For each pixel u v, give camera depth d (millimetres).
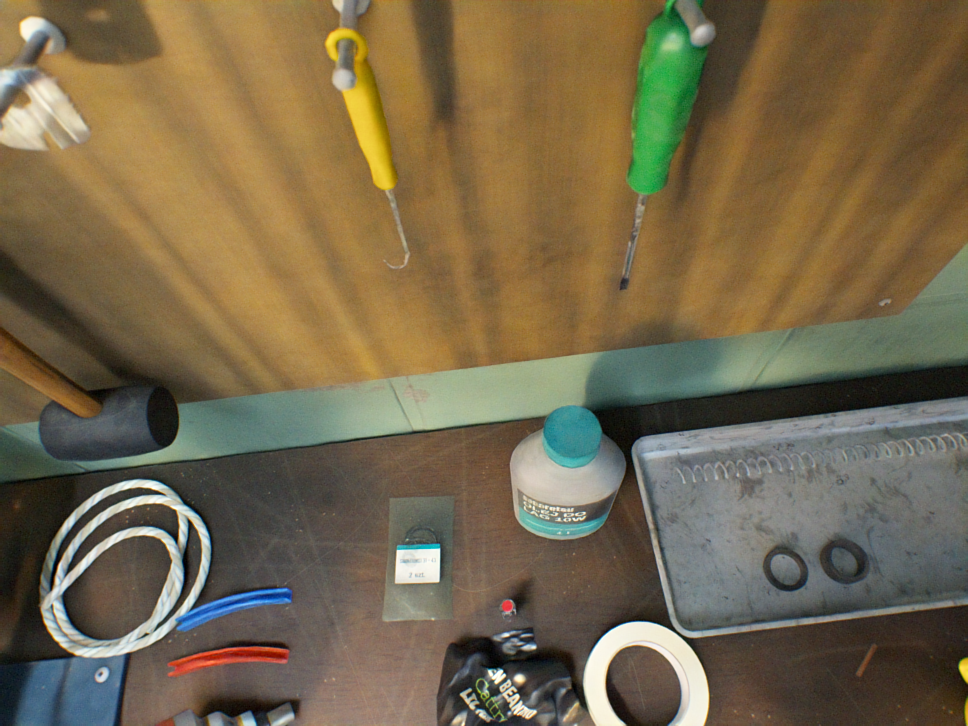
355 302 477
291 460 737
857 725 570
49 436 487
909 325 645
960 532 648
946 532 648
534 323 531
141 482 725
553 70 320
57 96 254
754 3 300
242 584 669
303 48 295
